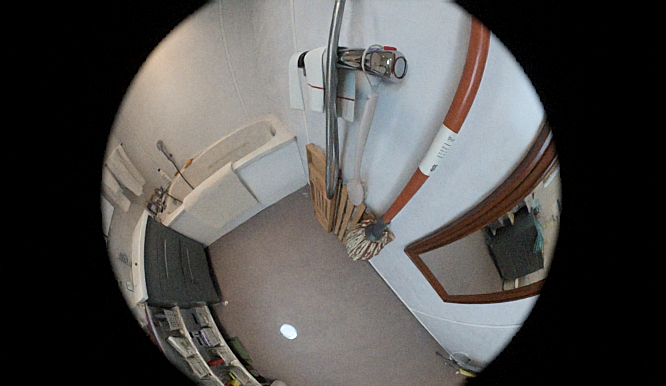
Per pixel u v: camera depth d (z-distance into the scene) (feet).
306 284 2.771
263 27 0.813
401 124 0.700
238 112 2.977
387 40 0.336
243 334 1.746
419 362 0.998
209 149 2.928
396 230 1.364
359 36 0.414
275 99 2.591
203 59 0.910
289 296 2.587
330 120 0.699
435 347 1.191
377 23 0.260
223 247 3.145
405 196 0.685
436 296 1.067
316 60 0.495
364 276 2.838
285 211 3.824
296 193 4.150
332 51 0.378
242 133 3.398
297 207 3.888
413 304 1.803
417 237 1.087
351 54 0.361
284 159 3.030
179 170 2.458
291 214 3.771
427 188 0.775
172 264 1.190
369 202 1.597
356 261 3.052
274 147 2.577
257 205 3.565
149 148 1.078
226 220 2.935
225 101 2.420
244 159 2.396
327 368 1.361
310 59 0.524
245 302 2.353
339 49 0.396
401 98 0.579
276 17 0.511
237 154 3.754
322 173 2.055
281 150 2.789
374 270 2.857
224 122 2.879
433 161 0.446
